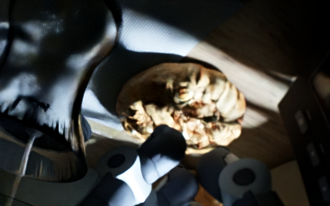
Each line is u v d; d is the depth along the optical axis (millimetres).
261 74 163
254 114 197
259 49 148
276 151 227
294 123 139
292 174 222
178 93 172
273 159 239
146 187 145
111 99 230
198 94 169
